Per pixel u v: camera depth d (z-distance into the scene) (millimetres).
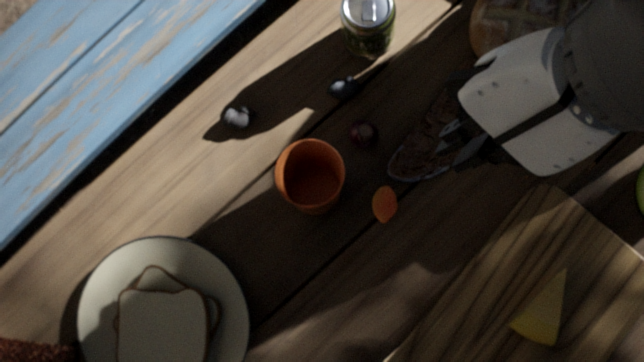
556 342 1130
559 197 1171
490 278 1145
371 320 1146
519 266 1150
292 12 1233
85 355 1102
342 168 1087
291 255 1161
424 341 1125
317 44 1224
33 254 1147
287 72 1214
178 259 1144
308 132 1206
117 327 1101
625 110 610
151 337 1100
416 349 1123
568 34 638
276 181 1080
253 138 1193
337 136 1197
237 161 1185
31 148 1487
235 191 1176
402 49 1233
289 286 1152
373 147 1196
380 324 1146
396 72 1219
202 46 1538
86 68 1522
